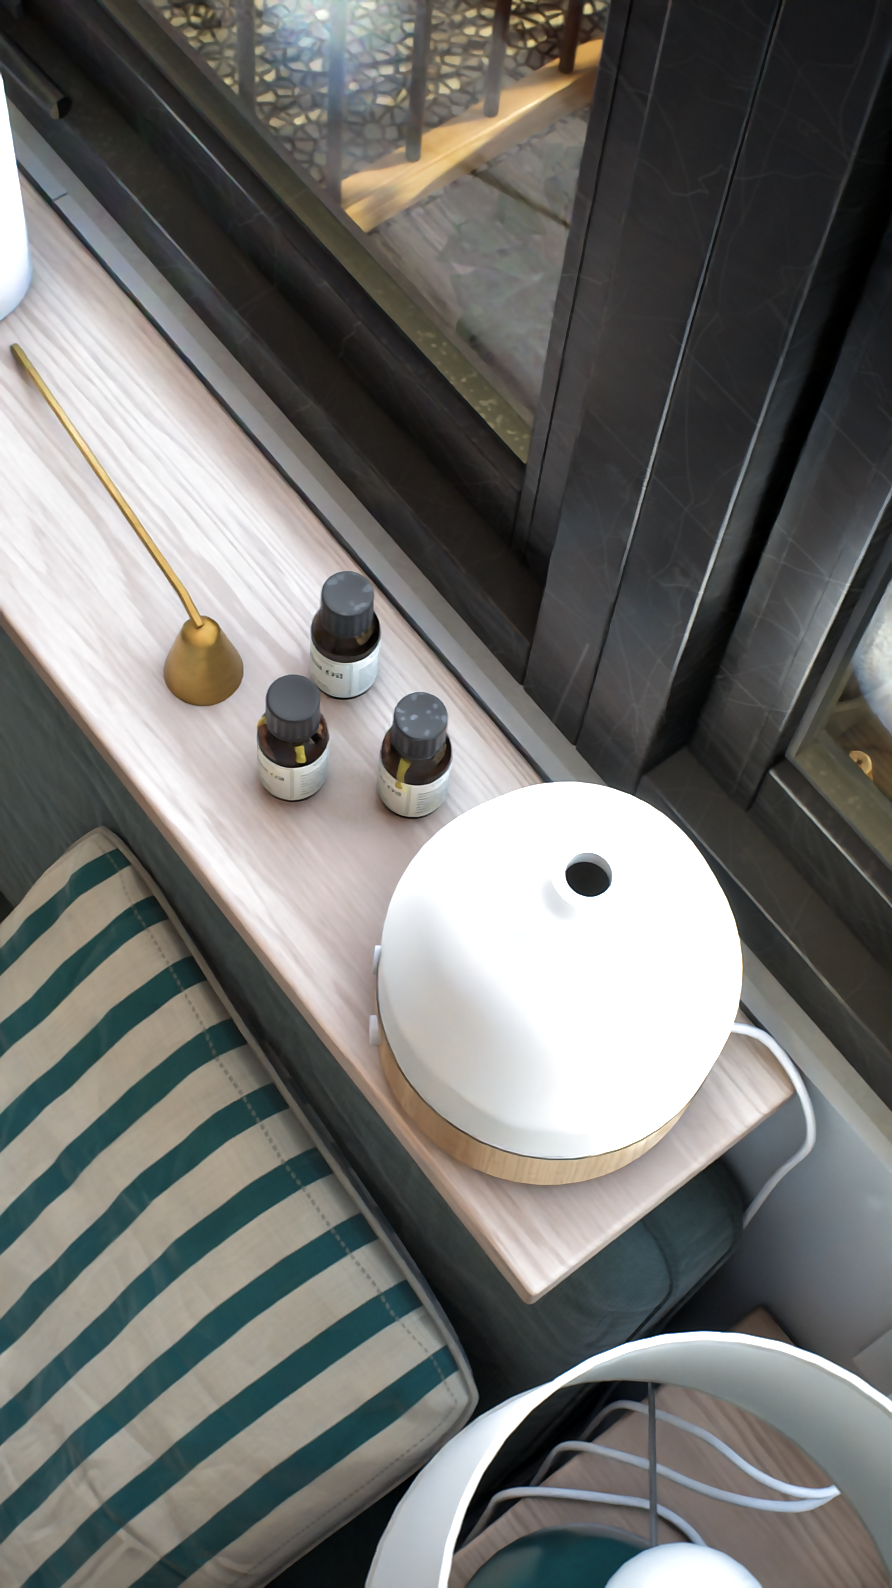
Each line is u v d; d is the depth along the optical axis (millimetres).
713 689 793
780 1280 989
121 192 962
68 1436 1108
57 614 901
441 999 720
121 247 985
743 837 832
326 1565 1242
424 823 867
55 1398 1118
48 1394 1122
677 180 593
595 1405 1313
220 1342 1047
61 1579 1132
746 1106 821
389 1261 1044
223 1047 1079
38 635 896
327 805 868
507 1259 792
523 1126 734
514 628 868
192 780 870
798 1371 668
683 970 707
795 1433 778
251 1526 1067
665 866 714
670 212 605
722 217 586
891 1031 800
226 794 868
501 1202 801
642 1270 929
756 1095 823
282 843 860
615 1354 639
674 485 690
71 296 972
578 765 881
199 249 943
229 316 936
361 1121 1056
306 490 933
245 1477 1052
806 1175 887
